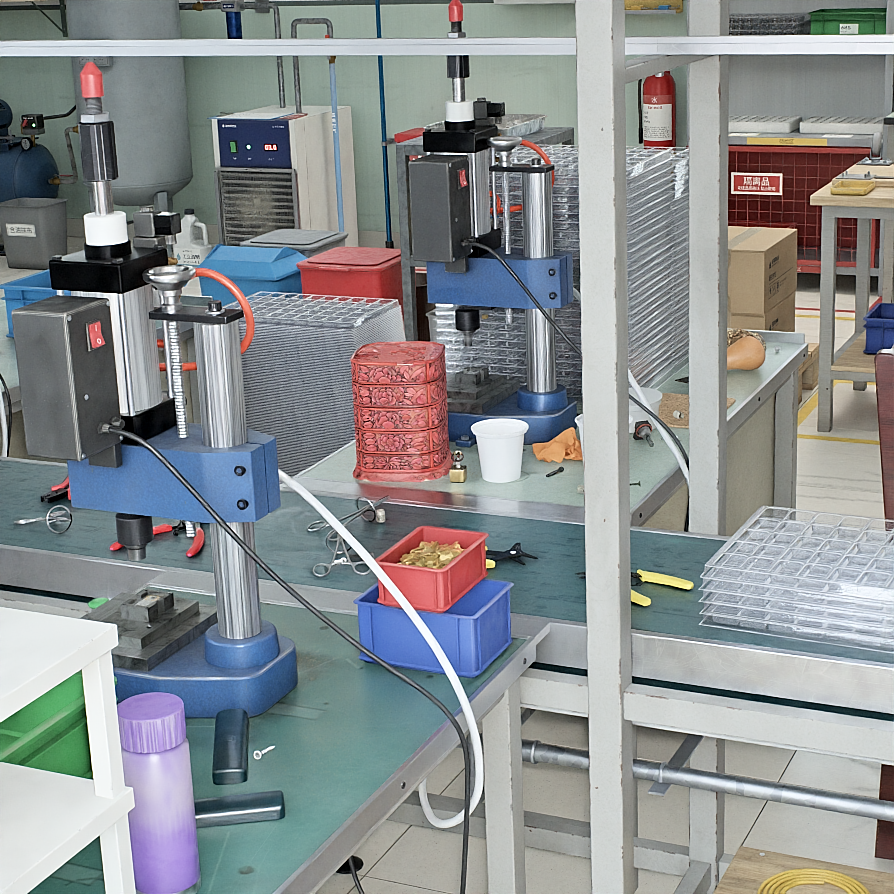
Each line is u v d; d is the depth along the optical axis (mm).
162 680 2120
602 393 2196
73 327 1969
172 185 8767
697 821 2820
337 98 8842
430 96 8632
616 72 2087
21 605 2702
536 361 3141
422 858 3271
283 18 8842
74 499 2151
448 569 2184
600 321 2171
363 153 8868
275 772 1993
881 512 4967
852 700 2223
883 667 2194
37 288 4011
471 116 3086
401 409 2943
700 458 2644
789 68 7881
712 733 2319
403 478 2971
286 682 2181
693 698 2284
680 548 2621
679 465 2995
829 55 7794
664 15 8047
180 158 8775
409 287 6228
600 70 2082
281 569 2603
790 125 7648
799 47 2211
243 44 2532
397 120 8741
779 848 3255
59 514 2856
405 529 2747
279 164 8231
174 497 2087
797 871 2753
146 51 2601
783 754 3606
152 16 8501
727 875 2758
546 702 2364
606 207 2126
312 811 1904
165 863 1719
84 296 2067
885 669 2194
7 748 1852
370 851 3303
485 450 2934
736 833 3313
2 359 3908
